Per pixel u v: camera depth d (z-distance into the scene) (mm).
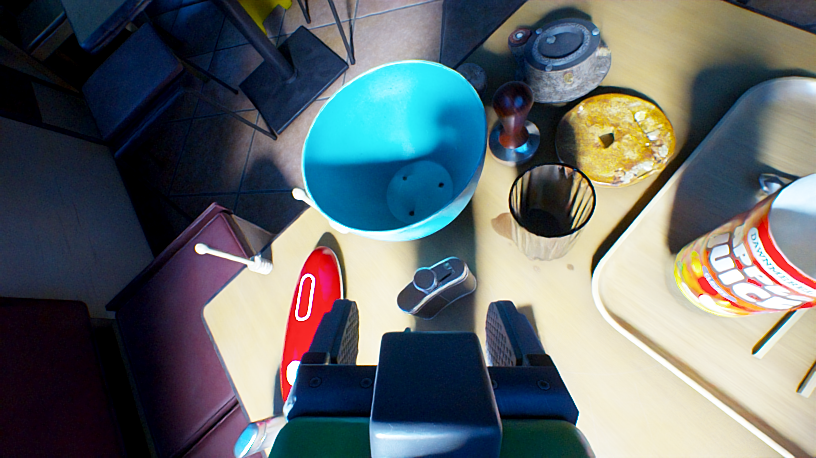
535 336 148
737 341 283
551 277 347
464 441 78
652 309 308
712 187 323
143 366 832
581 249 346
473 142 353
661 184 342
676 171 325
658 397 291
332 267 403
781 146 316
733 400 271
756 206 197
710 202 320
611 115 359
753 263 194
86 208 1269
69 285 985
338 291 395
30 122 1028
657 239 324
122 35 1929
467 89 313
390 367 94
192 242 913
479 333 352
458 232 392
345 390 113
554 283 344
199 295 840
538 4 456
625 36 403
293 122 1557
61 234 1094
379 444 79
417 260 397
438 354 98
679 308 302
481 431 77
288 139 1533
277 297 442
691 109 355
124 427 796
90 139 1153
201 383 771
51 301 814
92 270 1086
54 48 1448
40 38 1416
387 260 409
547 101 385
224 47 1911
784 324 274
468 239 386
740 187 316
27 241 982
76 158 1440
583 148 356
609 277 324
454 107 356
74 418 670
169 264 916
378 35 1559
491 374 119
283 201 1431
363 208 397
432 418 79
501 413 106
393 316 386
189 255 896
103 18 855
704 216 318
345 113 373
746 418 261
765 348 273
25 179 1142
